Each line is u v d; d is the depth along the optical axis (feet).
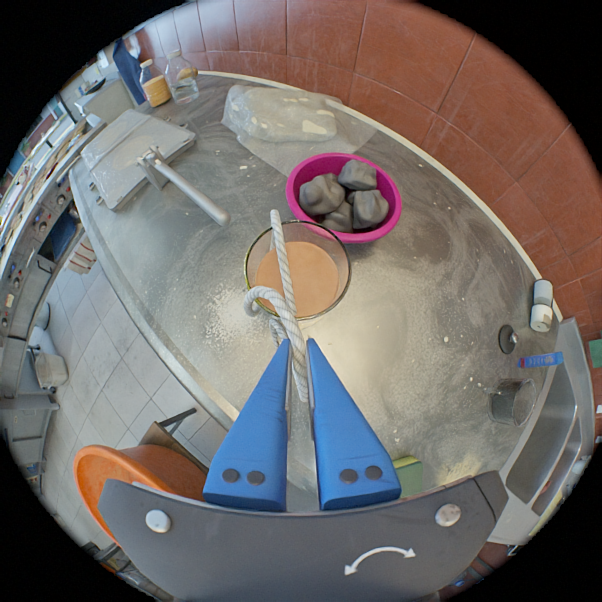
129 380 3.720
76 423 3.345
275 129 1.226
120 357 3.805
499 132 0.721
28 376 2.634
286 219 1.192
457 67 0.529
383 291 1.125
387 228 0.944
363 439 0.194
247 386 1.017
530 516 0.659
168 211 1.199
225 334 1.063
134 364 3.794
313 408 0.255
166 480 1.519
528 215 0.974
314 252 0.752
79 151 1.417
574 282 0.834
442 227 1.223
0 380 1.132
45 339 3.720
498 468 0.901
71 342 3.782
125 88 2.826
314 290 0.727
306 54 1.055
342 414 0.233
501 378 1.038
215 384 1.014
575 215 0.566
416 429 0.985
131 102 3.480
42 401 2.749
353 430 0.207
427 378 1.040
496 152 0.861
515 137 0.646
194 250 1.146
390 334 1.082
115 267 1.115
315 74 1.238
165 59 1.534
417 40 0.503
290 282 0.621
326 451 0.184
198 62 1.529
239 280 1.117
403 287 1.133
